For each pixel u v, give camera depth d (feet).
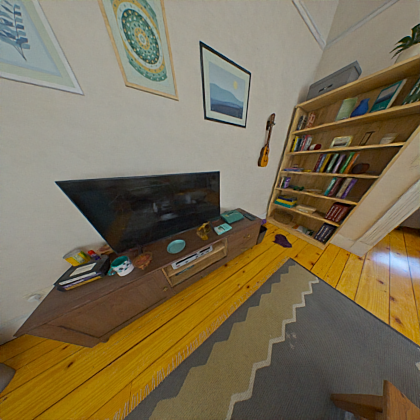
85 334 1.828
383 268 3.762
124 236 2.092
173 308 2.821
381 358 2.044
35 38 1.254
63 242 2.174
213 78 2.342
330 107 3.874
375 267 3.803
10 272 1.954
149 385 1.843
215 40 2.122
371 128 3.284
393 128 2.993
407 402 1.057
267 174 5.102
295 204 5.667
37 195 1.754
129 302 2.079
